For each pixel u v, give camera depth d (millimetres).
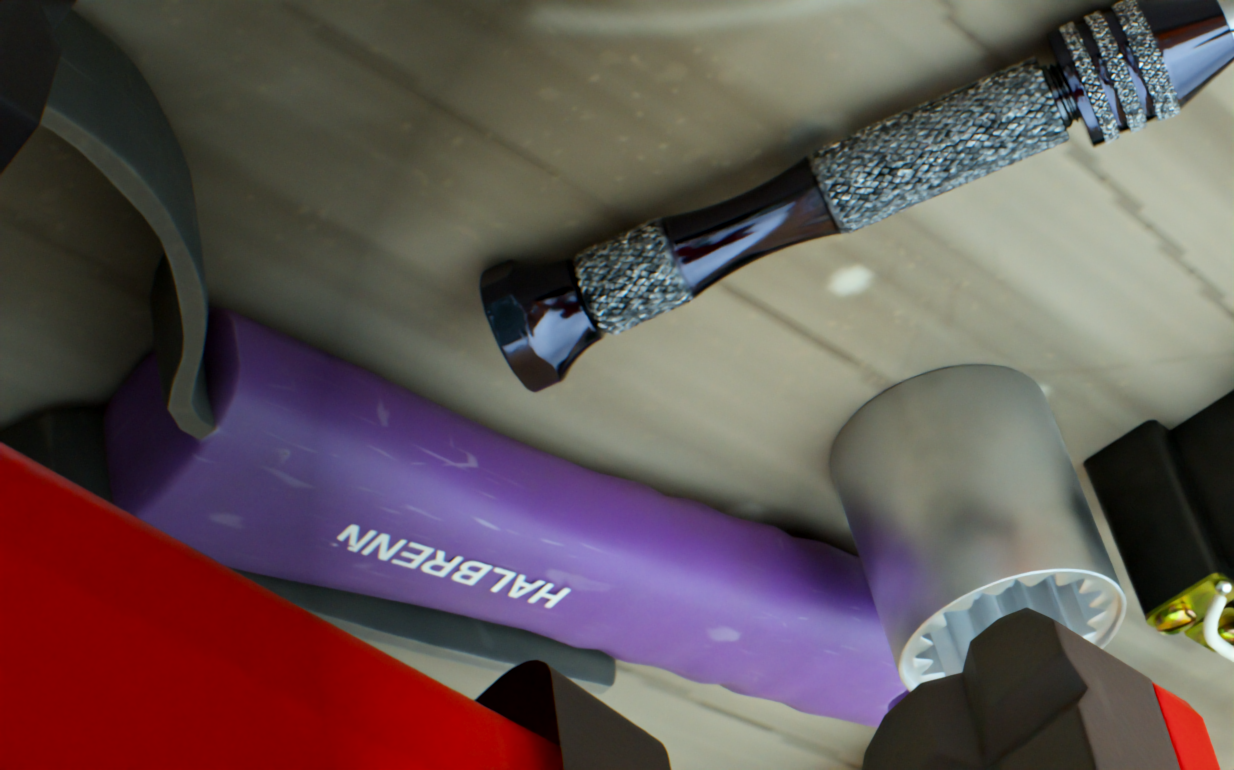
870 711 458
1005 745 145
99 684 63
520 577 377
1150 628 521
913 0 338
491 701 86
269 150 316
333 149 320
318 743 69
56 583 64
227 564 350
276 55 303
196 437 323
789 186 346
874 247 381
